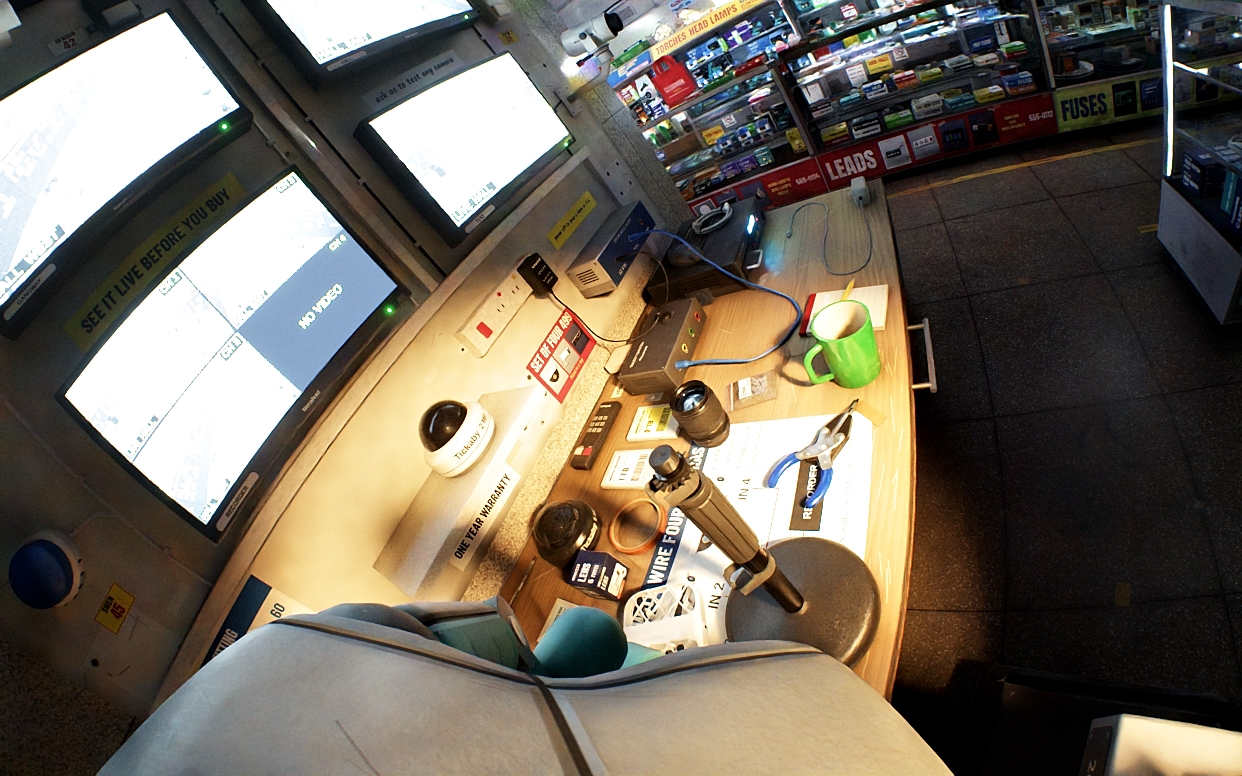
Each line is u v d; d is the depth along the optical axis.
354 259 0.490
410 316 0.601
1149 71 0.832
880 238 0.705
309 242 0.446
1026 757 0.349
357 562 0.502
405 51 0.588
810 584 0.368
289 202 0.426
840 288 0.686
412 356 0.610
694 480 0.236
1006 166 1.624
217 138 0.352
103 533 0.263
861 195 0.792
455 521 0.474
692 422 0.578
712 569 0.484
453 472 0.528
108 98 0.232
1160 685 0.317
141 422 0.285
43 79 0.162
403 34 0.547
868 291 0.628
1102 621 0.502
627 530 0.607
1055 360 0.972
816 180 2.374
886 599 0.341
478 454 0.530
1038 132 1.464
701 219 1.064
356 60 0.489
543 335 0.807
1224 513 0.370
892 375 0.510
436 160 0.590
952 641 0.742
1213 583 0.329
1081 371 0.884
